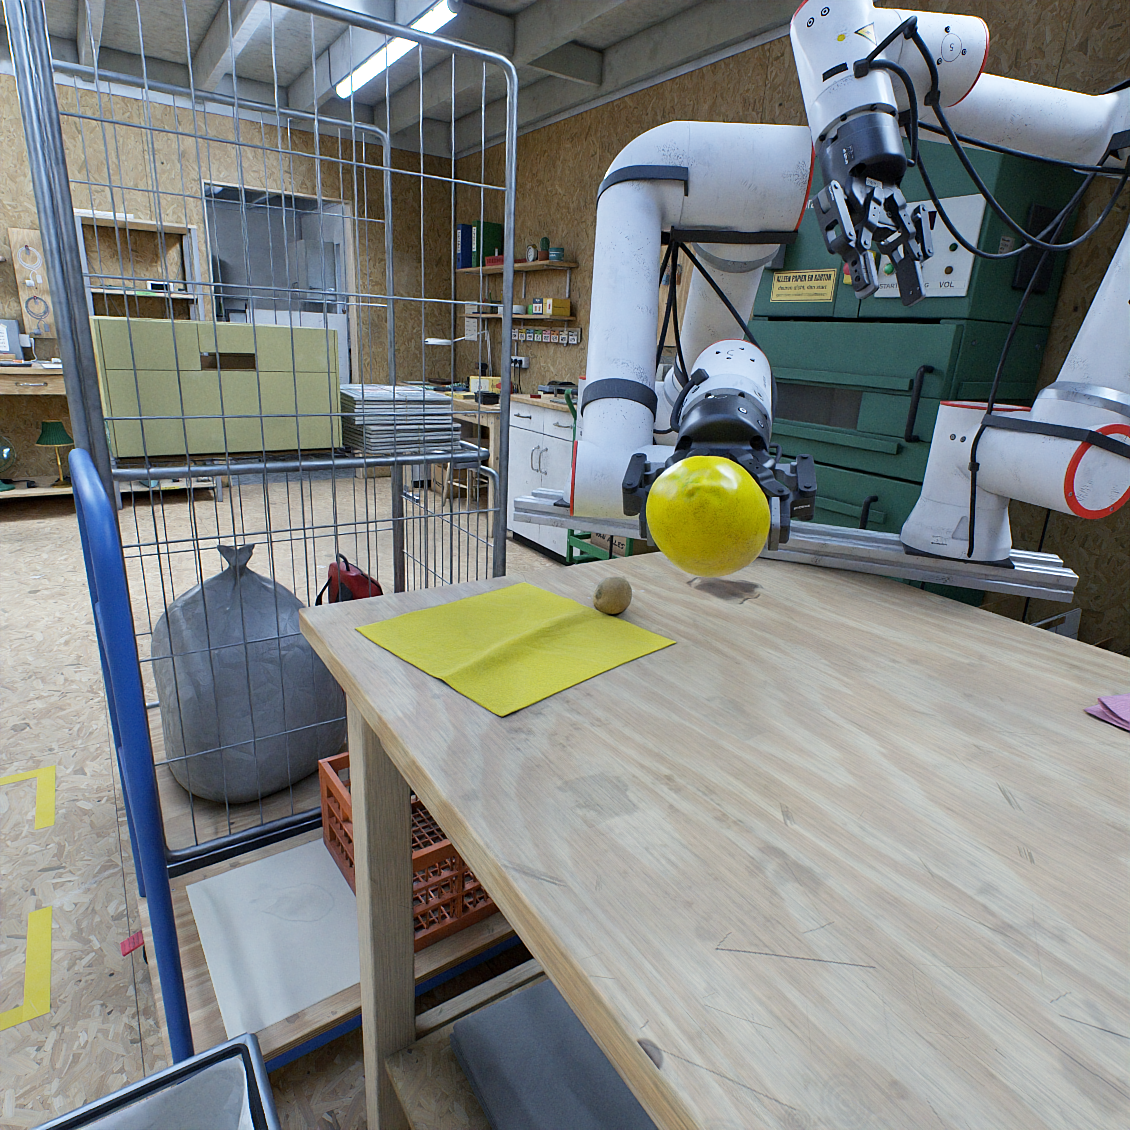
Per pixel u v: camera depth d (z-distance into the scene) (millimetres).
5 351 4211
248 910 1308
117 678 800
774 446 813
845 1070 339
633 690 692
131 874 1607
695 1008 366
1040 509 2428
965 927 427
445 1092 950
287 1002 1136
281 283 9225
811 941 411
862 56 680
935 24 707
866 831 507
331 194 5109
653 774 561
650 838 489
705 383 618
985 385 2130
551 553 4003
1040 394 911
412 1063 985
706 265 924
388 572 3651
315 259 8130
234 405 1331
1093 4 2130
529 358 5011
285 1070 1205
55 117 1018
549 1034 997
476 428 5608
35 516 4305
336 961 1214
